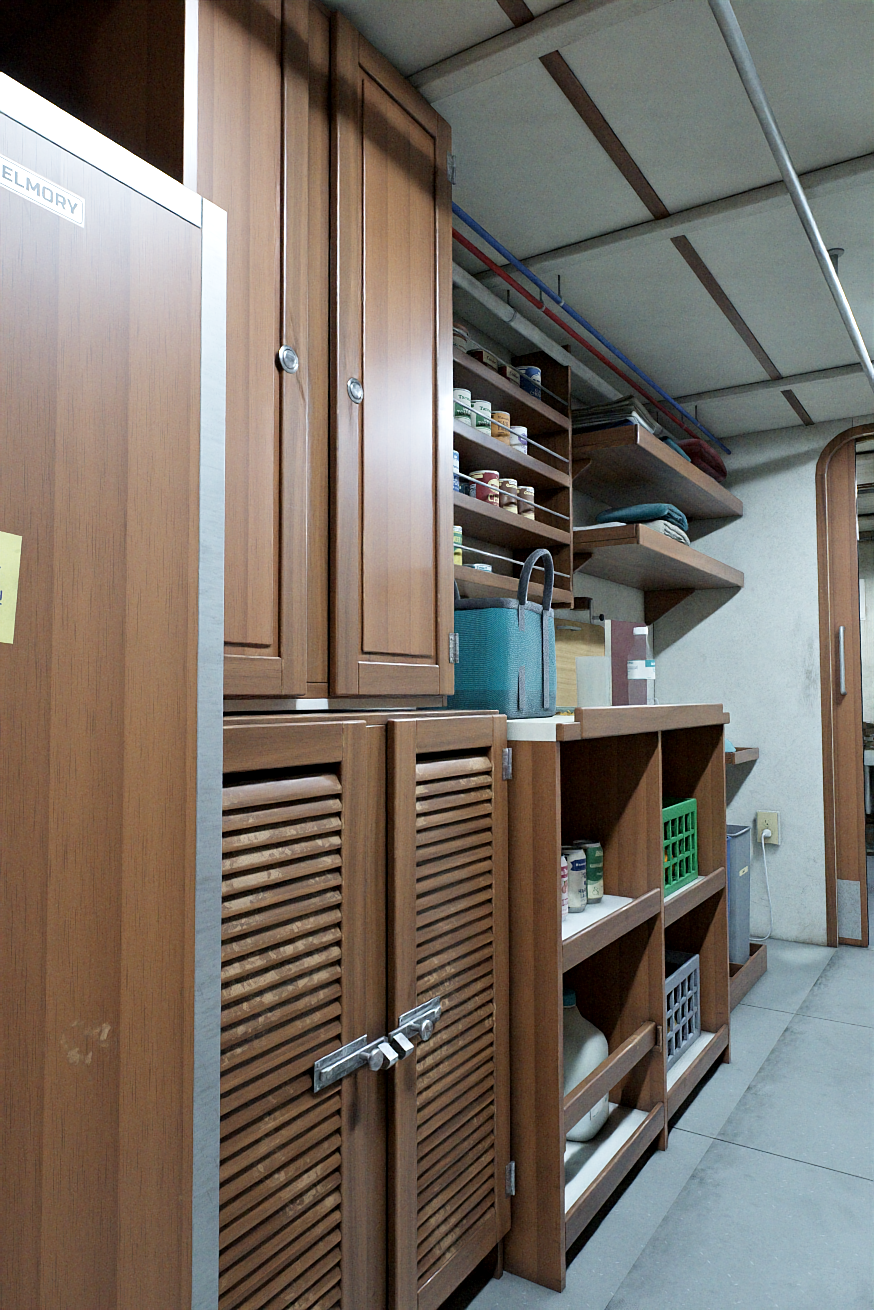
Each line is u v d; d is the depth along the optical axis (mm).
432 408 1465
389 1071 1149
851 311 2355
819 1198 1610
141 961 684
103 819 659
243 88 1104
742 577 3390
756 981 2814
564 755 1929
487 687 1549
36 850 613
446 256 1504
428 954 1218
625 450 2514
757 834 3349
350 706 1275
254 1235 928
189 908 726
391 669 1332
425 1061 1208
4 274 605
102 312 671
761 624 3394
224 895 904
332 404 1246
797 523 3337
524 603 1609
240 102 1098
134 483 692
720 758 2237
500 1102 1372
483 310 2341
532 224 1914
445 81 1427
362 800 1100
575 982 1895
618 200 1823
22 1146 598
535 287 2210
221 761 759
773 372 2779
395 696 1369
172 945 710
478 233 1813
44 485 626
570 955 1421
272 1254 955
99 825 656
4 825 594
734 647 3446
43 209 632
